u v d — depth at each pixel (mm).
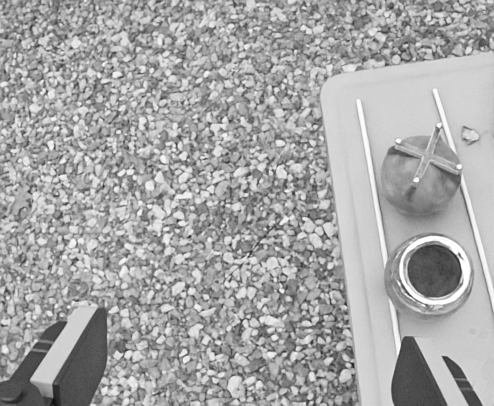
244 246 1393
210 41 1629
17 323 1454
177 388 1313
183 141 1535
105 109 1632
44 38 1788
